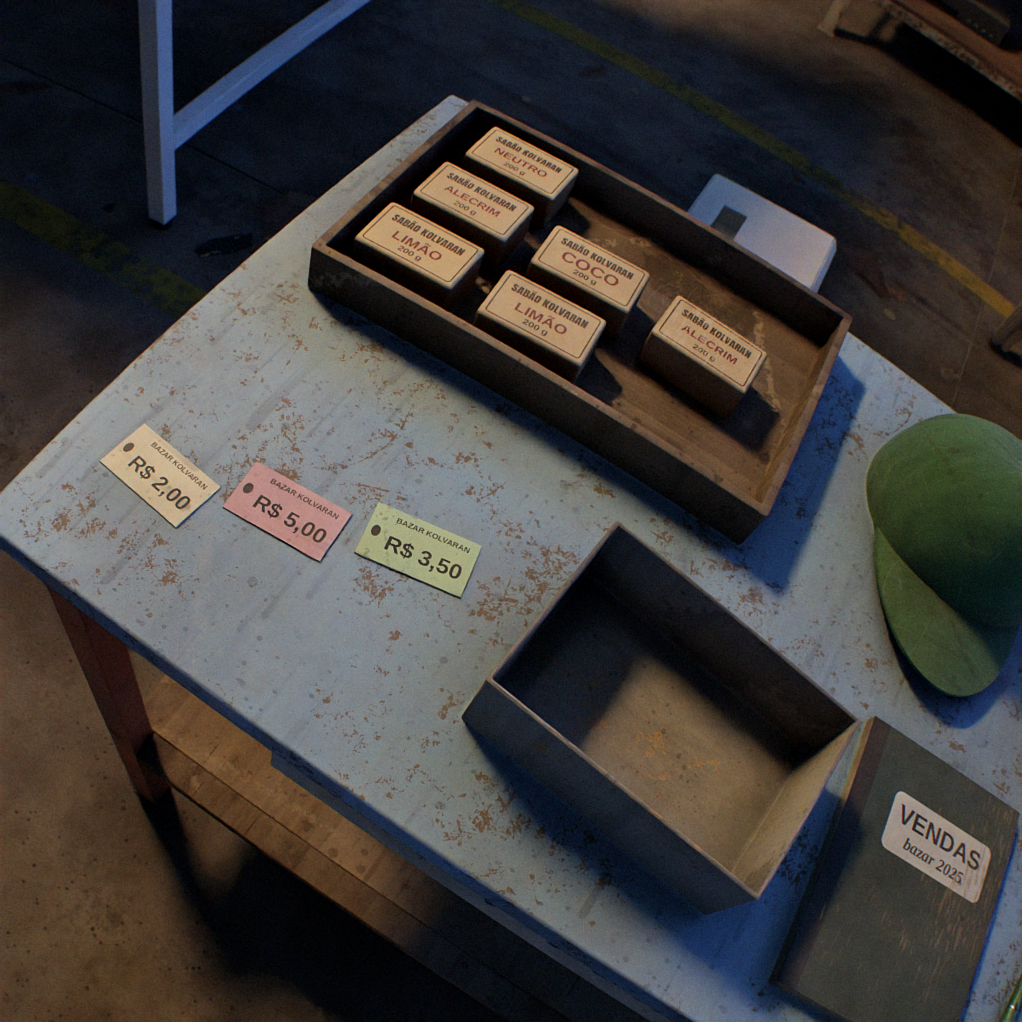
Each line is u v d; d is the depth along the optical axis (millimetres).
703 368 692
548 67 2105
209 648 600
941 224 2142
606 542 613
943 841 608
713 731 624
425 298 703
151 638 597
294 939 1284
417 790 585
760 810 608
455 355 696
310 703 596
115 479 636
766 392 740
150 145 1533
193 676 592
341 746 589
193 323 694
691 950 569
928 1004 561
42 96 1848
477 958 1056
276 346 695
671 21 2308
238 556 627
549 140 770
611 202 787
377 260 696
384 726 597
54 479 629
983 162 2335
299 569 629
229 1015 1232
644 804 527
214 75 1931
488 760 598
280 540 635
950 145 2330
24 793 1303
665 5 2344
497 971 1053
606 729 614
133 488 633
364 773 584
